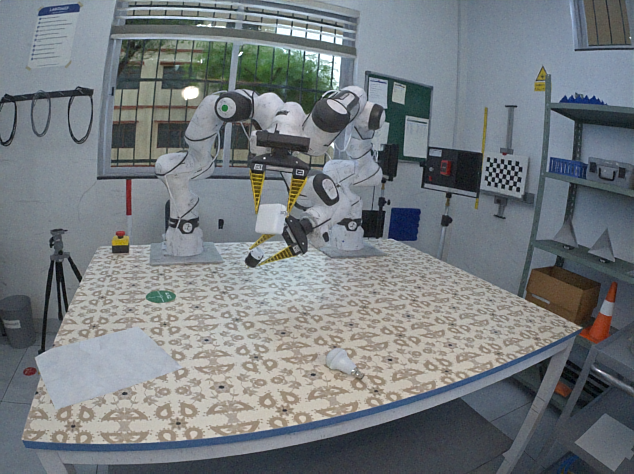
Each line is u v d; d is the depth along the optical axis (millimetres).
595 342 1361
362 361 771
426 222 2809
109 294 968
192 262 1302
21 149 1671
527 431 1037
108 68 1801
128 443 455
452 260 2928
